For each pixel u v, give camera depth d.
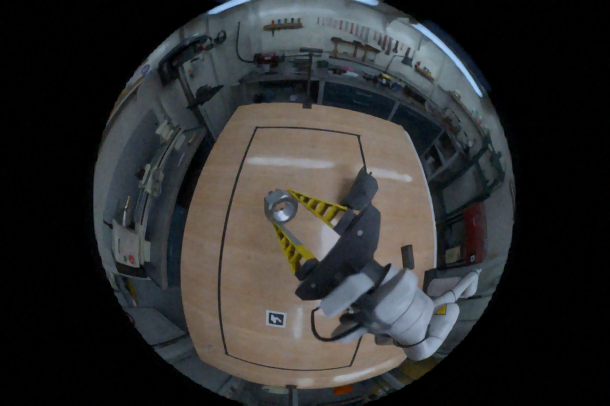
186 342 0.371
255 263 0.476
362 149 0.697
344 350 0.321
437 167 1.508
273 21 0.432
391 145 0.735
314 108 0.822
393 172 0.654
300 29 0.609
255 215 0.545
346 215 0.165
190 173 1.040
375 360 0.253
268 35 0.666
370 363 0.246
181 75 0.378
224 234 0.508
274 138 0.698
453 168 1.111
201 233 0.500
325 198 0.582
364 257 0.137
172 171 0.535
